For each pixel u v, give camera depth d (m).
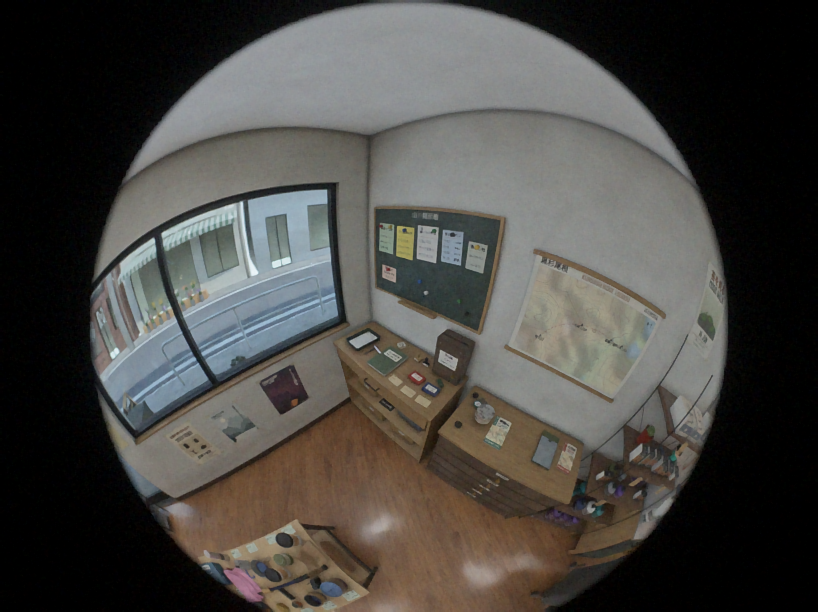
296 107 0.418
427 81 0.352
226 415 0.939
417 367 1.352
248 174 0.603
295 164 0.778
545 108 0.317
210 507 0.520
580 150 0.358
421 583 0.502
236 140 0.417
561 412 0.867
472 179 0.769
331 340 1.578
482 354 1.154
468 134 0.646
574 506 0.582
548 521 0.735
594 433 0.707
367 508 1.103
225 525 0.461
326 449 1.533
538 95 0.252
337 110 0.556
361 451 1.570
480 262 0.929
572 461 0.683
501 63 0.153
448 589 0.424
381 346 1.527
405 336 1.607
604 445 0.649
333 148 0.884
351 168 1.059
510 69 0.168
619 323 0.524
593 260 0.547
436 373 1.296
